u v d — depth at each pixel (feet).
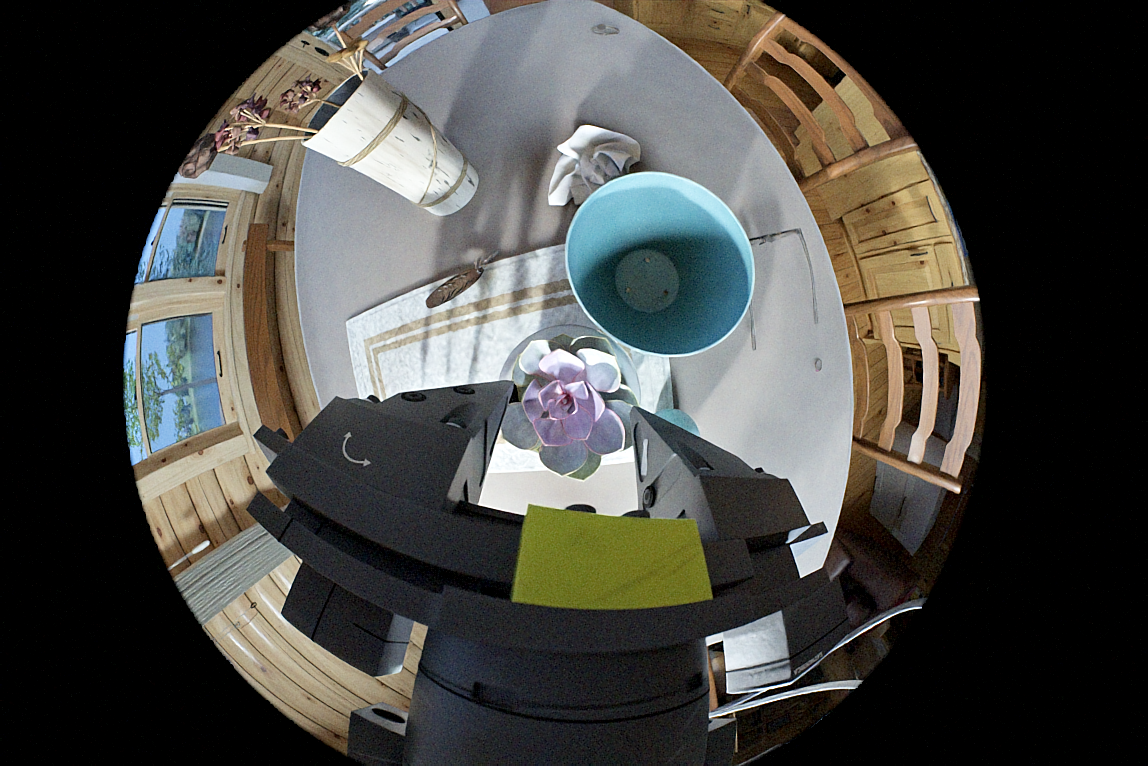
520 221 1.113
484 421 0.243
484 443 0.262
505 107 0.984
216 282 1.263
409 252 1.235
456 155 0.853
